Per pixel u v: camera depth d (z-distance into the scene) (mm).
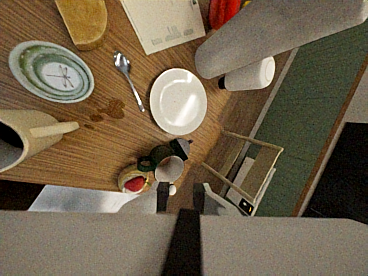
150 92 271
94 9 173
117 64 222
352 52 1448
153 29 240
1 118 117
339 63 1498
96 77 213
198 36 299
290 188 1330
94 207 370
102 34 186
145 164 311
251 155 1847
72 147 219
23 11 156
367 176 991
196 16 283
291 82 1874
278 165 1515
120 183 251
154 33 243
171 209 1423
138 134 281
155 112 276
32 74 166
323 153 1252
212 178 1741
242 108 1712
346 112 1260
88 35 177
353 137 1141
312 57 1795
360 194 979
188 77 302
